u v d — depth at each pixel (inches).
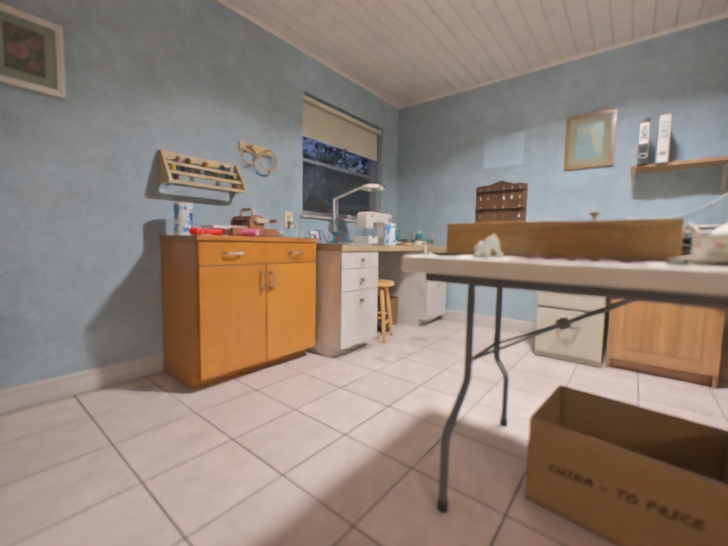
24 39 56.66
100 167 66.26
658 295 25.70
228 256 68.36
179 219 71.05
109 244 68.19
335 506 38.58
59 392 63.15
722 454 37.60
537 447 39.00
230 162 87.26
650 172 94.23
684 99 90.02
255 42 90.65
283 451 48.53
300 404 62.72
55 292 62.22
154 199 74.04
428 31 93.45
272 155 97.10
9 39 55.33
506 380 55.75
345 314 86.83
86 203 64.92
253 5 84.54
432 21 89.24
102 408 59.88
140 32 70.04
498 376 77.91
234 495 39.98
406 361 86.76
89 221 65.45
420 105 139.55
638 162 88.06
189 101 78.44
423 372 79.52
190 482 41.99
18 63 56.30
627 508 33.37
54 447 48.49
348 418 58.01
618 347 82.75
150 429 53.57
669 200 92.86
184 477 42.85
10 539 33.61
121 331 70.76
